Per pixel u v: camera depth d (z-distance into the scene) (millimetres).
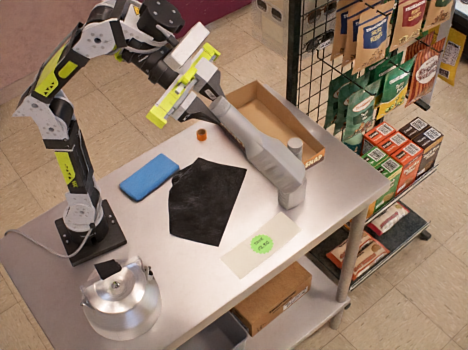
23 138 2828
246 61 3135
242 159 1534
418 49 1728
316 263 2317
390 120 2814
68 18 2964
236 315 1894
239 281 1302
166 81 940
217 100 961
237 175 1497
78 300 1283
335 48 1497
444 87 2958
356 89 1617
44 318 1255
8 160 2737
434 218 2432
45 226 1417
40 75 1044
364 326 2133
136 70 3123
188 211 1417
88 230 1313
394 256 2322
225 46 3227
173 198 1440
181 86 938
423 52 1677
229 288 1292
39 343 2128
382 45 1457
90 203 1252
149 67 933
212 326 1921
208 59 995
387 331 2115
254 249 1354
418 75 1731
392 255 2195
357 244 1681
